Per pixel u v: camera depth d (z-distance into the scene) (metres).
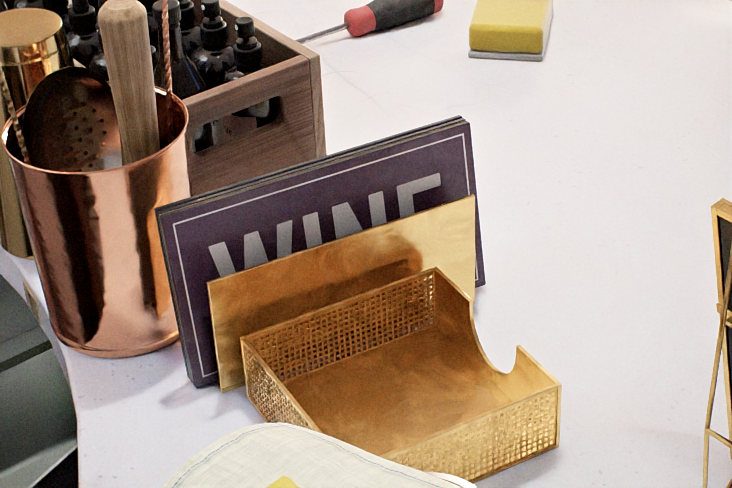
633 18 1.450
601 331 1.044
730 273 0.797
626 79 1.348
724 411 0.969
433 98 1.334
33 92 1.009
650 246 1.127
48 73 1.077
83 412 0.995
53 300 1.032
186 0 1.223
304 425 0.913
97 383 1.020
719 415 0.966
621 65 1.370
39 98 1.023
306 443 0.732
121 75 0.949
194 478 0.711
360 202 1.013
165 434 0.973
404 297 1.042
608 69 1.365
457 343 1.030
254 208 0.977
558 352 1.027
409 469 0.713
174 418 0.986
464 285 1.064
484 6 1.407
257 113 1.167
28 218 0.998
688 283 1.086
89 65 1.205
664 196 1.184
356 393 0.995
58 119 1.034
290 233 0.996
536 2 1.410
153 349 1.044
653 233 1.142
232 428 0.976
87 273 0.997
